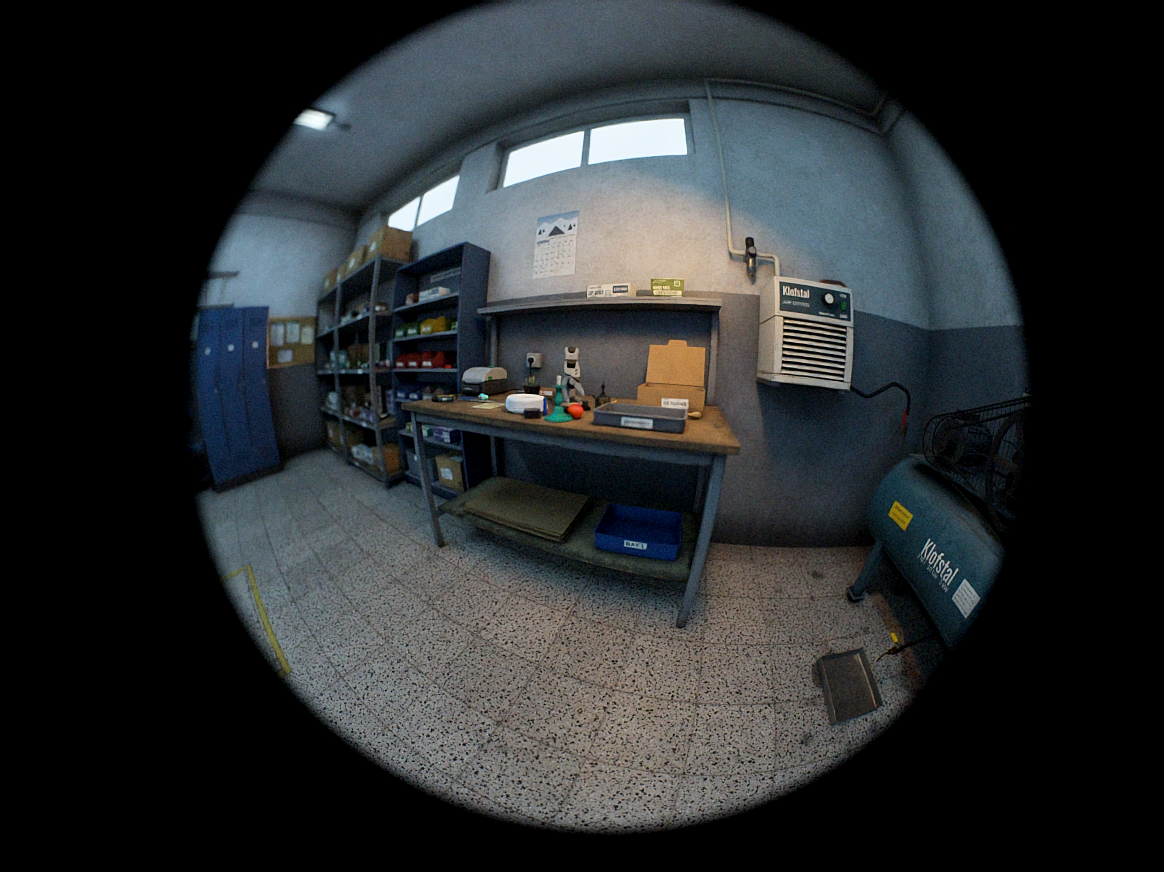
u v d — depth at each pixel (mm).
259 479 1224
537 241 1565
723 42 541
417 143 1439
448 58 571
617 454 884
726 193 1128
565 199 1462
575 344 1610
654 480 1605
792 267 1166
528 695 591
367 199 2024
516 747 371
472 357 1689
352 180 1523
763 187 1106
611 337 1539
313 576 728
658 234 1353
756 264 1228
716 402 1426
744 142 1055
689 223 1289
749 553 1412
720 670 691
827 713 334
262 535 713
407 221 2124
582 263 1511
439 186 1927
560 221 1497
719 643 826
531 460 1846
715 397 1424
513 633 868
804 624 811
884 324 1027
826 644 657
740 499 1466
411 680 500
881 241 916
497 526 1276
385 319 1894
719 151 1074
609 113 1285
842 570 1080
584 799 202
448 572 1151
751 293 1268
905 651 377
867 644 547
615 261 1453
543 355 1685
